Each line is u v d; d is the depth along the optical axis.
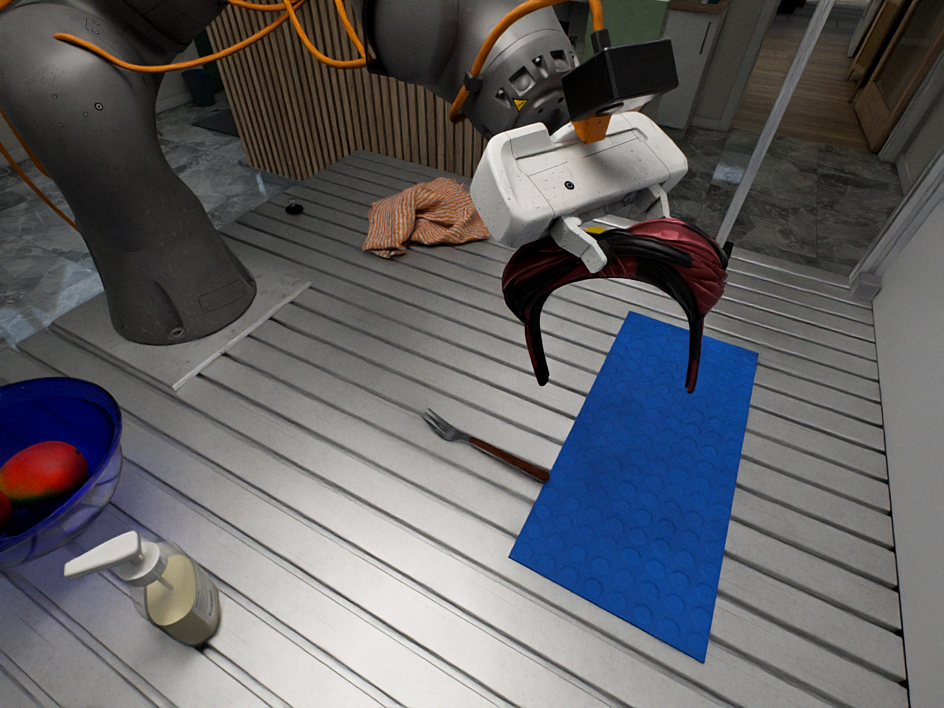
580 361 0.809
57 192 2.755
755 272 1.003
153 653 0.499
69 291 2.128
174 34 0.623
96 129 0.578
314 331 0.848
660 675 0.494
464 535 0.594
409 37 0.384
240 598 0.549
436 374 0.782
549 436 0.702
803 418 0.734
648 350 0.826
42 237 2.426
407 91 2.062
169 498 0.620
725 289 0.959
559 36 0.385
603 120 0.373
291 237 1.060
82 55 0.552
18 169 0.761
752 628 0.527
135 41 0.630
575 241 0.368
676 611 0.534
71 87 0.549
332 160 2.481
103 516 0.601
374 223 1.077
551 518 0.607
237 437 0.702
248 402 0.748
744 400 0.751
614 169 0.391
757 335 0.865
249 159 2.769
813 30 0.765
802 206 2.822
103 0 0.590
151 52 0.646
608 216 1.154
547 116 0.416
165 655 0.497
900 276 0.863
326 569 0.562
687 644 0.511
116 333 0.817
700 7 2.905
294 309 0.889
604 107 0.327
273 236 1.077
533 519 0.606
